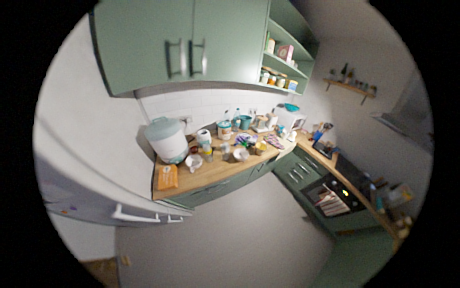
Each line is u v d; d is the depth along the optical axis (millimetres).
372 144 422
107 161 162
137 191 271
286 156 1175
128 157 287
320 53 602
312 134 1168
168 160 504
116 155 213
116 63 121
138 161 360
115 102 220
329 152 777
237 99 864
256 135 948
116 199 148
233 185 889
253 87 844
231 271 386
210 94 704
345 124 696
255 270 391
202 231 741
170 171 460
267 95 1005
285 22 309
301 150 941
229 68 373
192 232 709
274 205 1069
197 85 601
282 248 575
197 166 513
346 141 720
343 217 439
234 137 884
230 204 1074
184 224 767
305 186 943
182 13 114
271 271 361
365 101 409
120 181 197
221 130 751
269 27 287
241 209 1024
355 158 625
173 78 292
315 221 781
